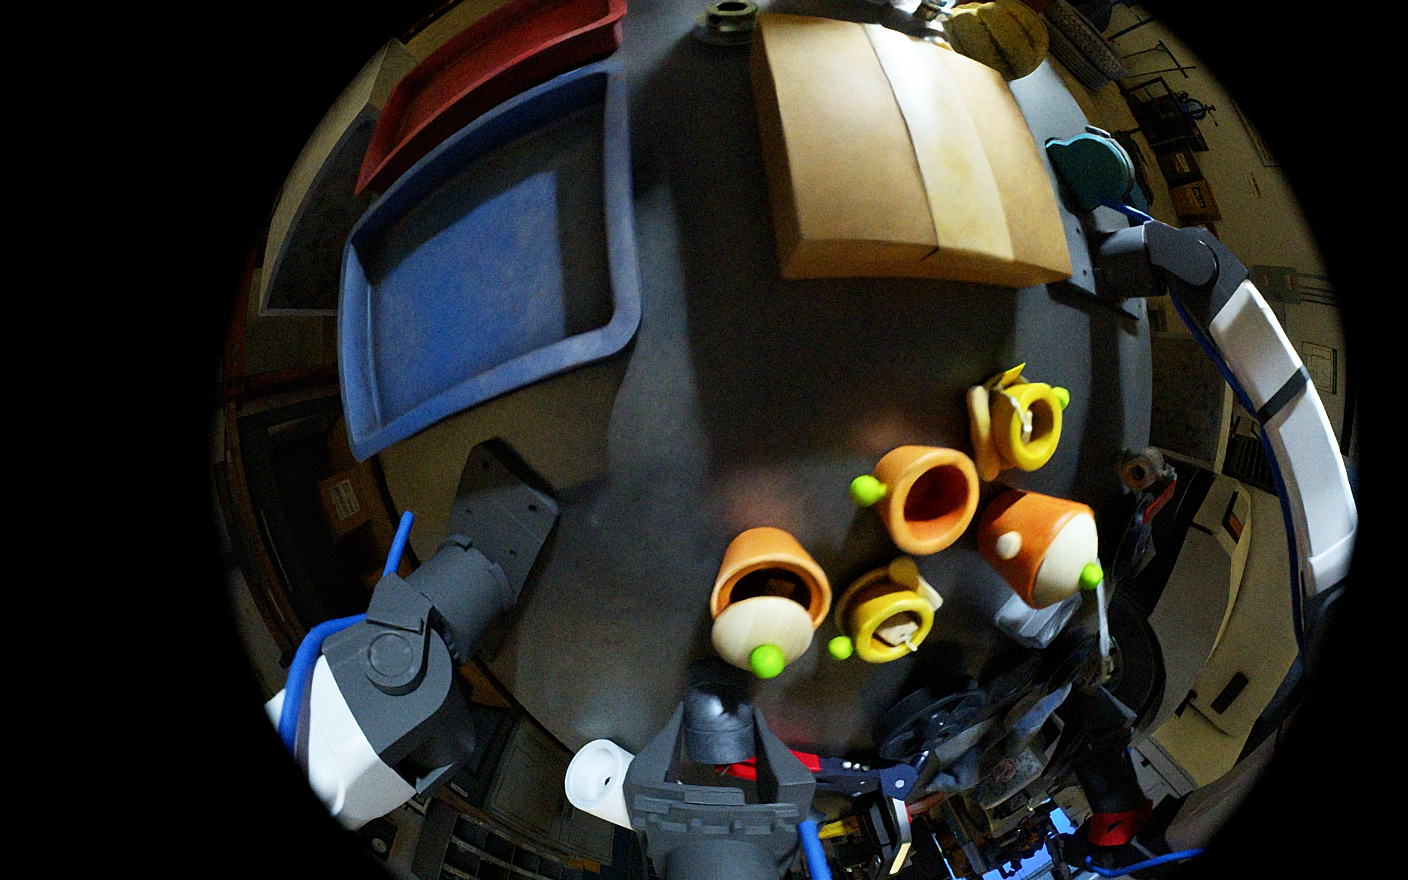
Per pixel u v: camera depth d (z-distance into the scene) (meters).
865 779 0.246
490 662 0.165
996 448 0.175
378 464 0.749
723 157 0.127
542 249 0.120
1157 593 1.155
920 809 0.450
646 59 0.091
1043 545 0.141
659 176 0.124
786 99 0.083
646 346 0.148
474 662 0.872
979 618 0.240
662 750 0.123
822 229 0.102
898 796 0.236
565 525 0.162
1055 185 0.152
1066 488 0.223
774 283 0.150
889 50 0.074
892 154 0.096
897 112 0.089
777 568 0.166
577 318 0.134
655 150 0.118
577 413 0.149
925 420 0.182
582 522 0.164
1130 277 0.135
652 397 0.155
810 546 0.189
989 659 0.267
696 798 0.094
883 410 0.176
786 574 0.165
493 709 1.074
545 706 0.196
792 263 0.126
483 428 0.139
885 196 0.101
